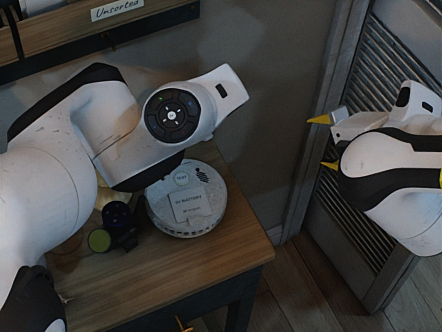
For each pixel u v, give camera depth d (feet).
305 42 4.314
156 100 2.914
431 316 6.424
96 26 3.143
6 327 1.901
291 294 6.499
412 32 4.097
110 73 3.108
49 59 3.366
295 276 6.596
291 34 4.180
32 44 3.046
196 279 3.728
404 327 6.361
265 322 6.348
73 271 3.720
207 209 3.789
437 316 6.426
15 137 2.554
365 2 4.201
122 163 3.049
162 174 3.111
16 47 3.199
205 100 3.024
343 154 2.688
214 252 3.814
